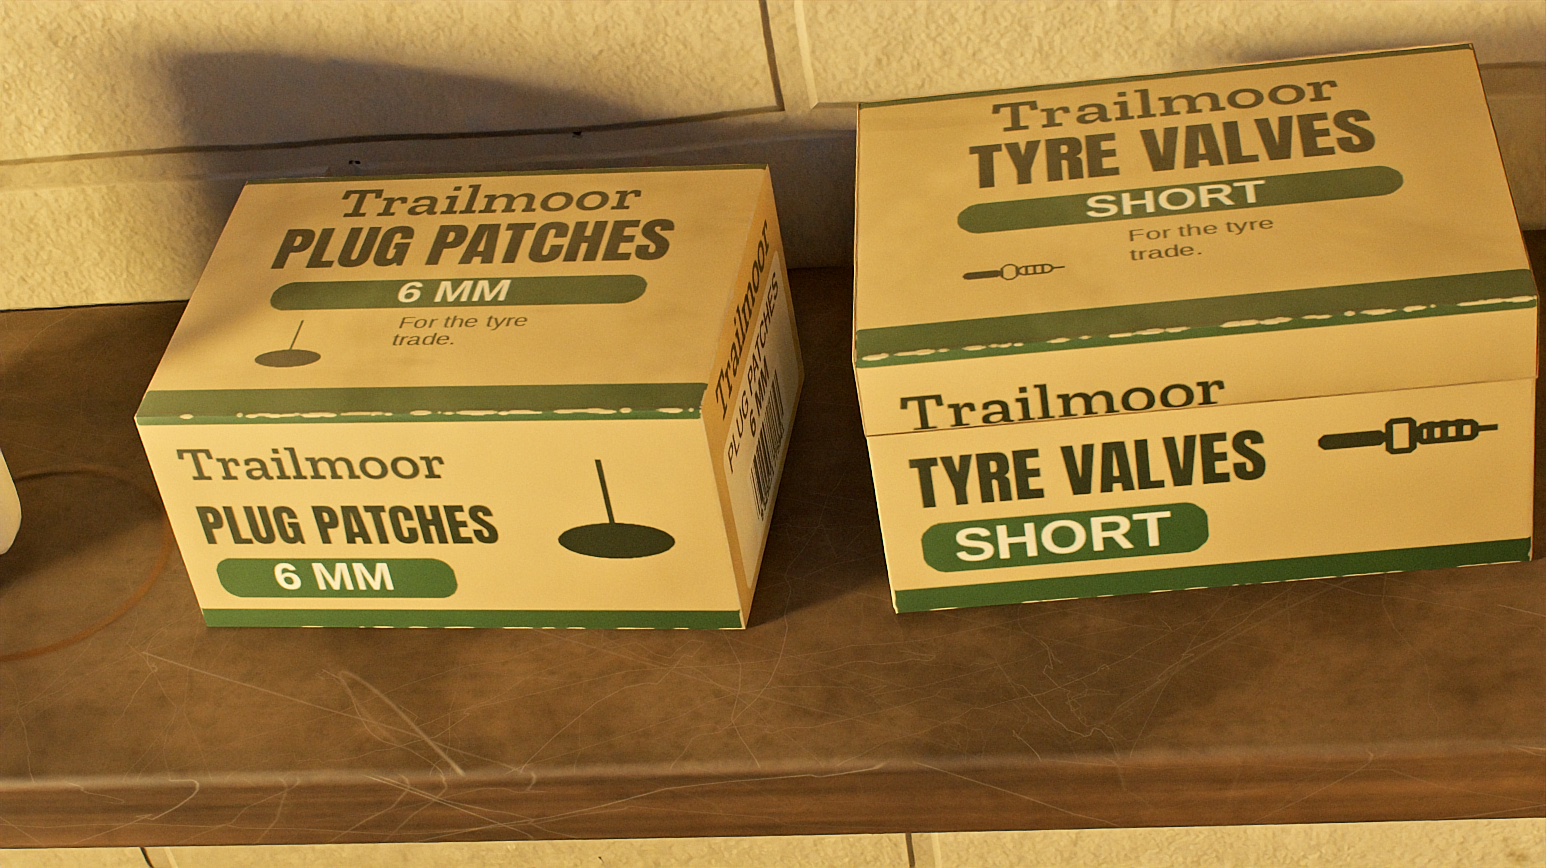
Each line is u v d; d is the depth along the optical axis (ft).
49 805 2.148
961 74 2.337
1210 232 2.029
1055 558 2.093
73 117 2.457
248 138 2.451
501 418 2.053
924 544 2.090
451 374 2.090
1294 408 2.002
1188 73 2.174
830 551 2.195
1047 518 2.071
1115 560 2.092
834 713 2.070
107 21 2.394
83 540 2.331
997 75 2.334
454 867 2.983
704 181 2.219
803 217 2.440
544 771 2.073
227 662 2.201
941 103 2.191
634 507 2.085
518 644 2.169
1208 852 2.852
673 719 2.089
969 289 2.021
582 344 2.093
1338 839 2.822
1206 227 2.033
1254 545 2.078
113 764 2.137
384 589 2.175
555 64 2.373
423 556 2.148
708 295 2.114
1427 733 1.974
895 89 2.353
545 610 2.162
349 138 2.440
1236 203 2.049
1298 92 2.136
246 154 2.461
